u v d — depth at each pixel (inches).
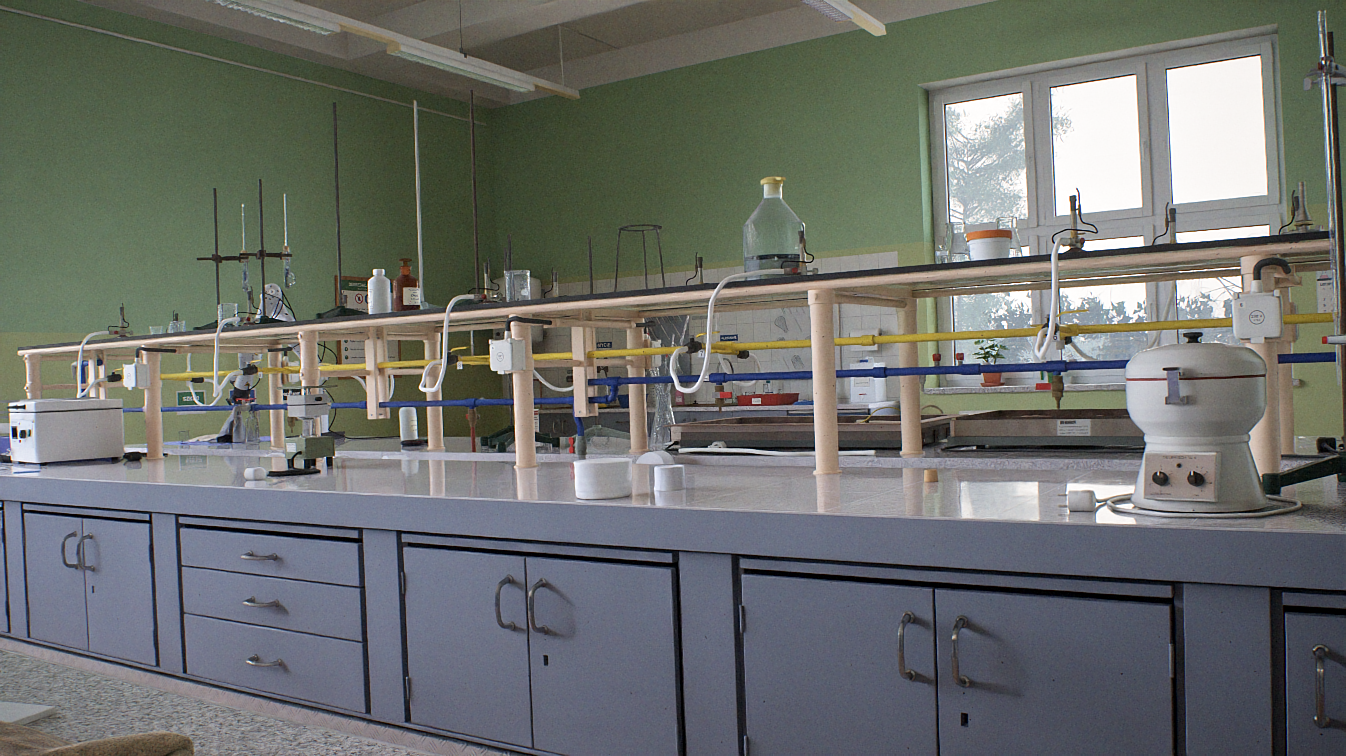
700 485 94.79
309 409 130.74
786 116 321.50
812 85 316.66
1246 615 60.55
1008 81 294.22
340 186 326.13
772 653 77.21
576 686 86.96
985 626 68.81
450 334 364.04
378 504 97.60
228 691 112.58
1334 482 78.25
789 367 321.83
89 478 126.24
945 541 69.13
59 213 253.52
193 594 115.30
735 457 126.13
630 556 83.77
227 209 292.77
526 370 120.12
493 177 384.34
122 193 267.18
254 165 300.43
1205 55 266.37
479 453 147.90
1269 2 251.36
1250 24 253.75
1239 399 65.19
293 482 112.03
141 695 34.68
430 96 359.08
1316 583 57.75
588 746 86.44
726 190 333.19
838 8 238.99
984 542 67.75
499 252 383.84
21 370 245.07
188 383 184.21
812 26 316.19
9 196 243.66
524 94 376.11
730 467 111.45
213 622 113.45
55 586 131.44
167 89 278.22
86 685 36.00
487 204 381.32
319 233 319.02
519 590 89.99
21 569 136.11
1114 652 64.53
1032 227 290.99
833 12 240.51
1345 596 57.84
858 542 72.39
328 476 118.05
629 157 352.57
